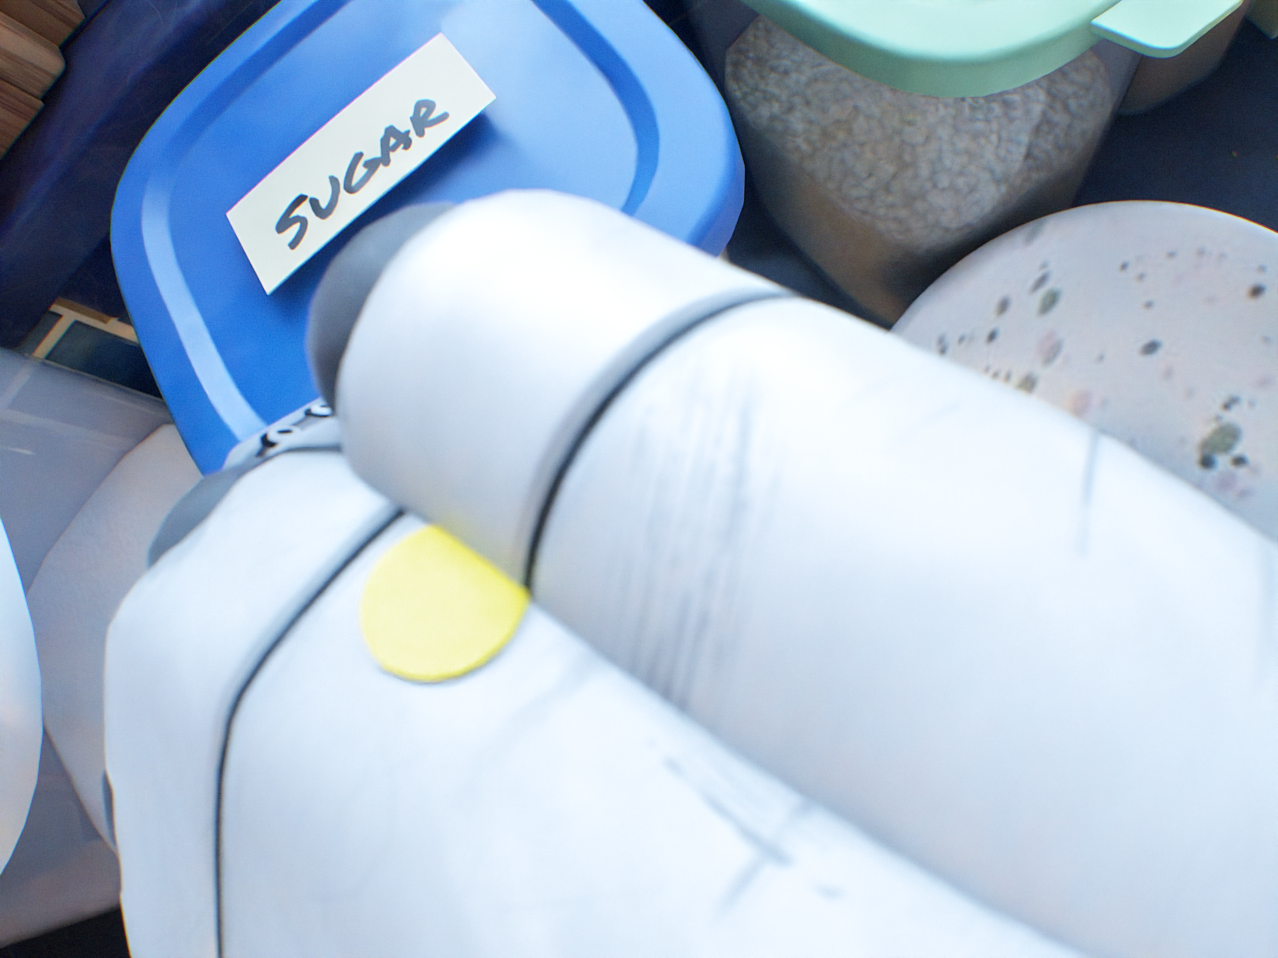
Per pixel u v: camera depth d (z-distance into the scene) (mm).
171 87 176
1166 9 108
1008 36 116
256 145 158
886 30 121
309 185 147
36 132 176
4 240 180
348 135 145
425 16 148
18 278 194
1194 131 255
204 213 161
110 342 283
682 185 130
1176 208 190
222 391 156
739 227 303
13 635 113
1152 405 250
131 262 163
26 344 254
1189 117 255
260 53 156
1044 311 226
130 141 183
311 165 147
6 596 114
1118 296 221
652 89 132
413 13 149
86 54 173
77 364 280
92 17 175
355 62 152
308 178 148
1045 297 221
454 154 145
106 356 287
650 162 133
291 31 155
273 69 158
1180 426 250
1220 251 193
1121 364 243
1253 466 240
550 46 141
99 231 201
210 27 168
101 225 200
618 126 137
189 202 163
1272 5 222
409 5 149
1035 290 218
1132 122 262
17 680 112
